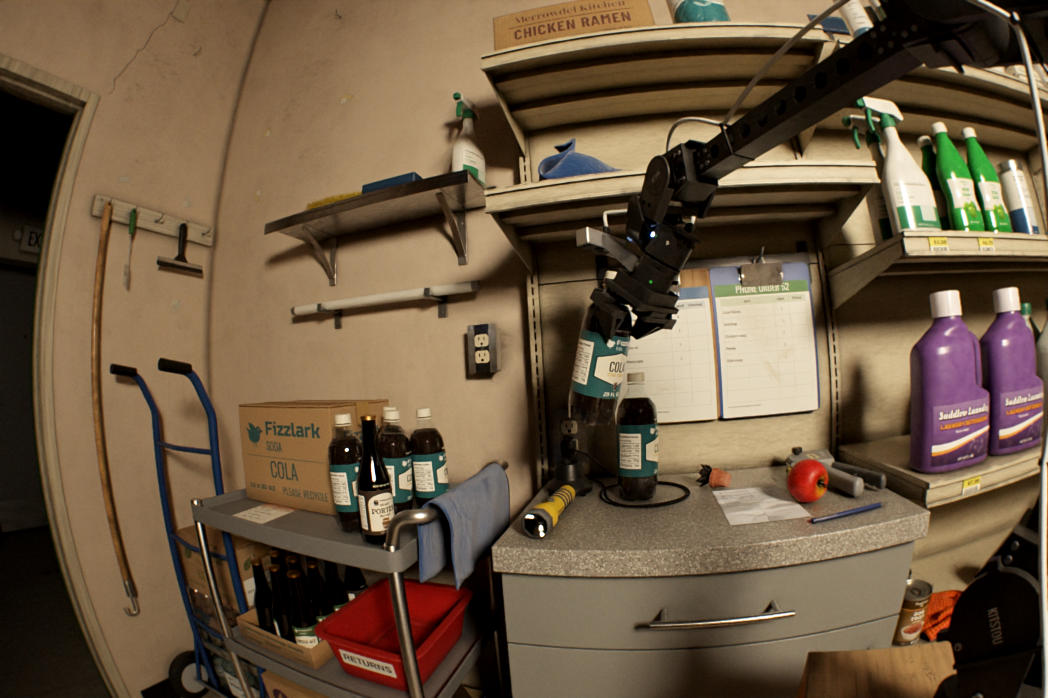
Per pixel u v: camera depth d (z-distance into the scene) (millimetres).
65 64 633
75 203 805
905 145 746
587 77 786
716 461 858
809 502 562
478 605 1015
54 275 752
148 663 803
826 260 804
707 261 878
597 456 928
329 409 843
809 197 636
